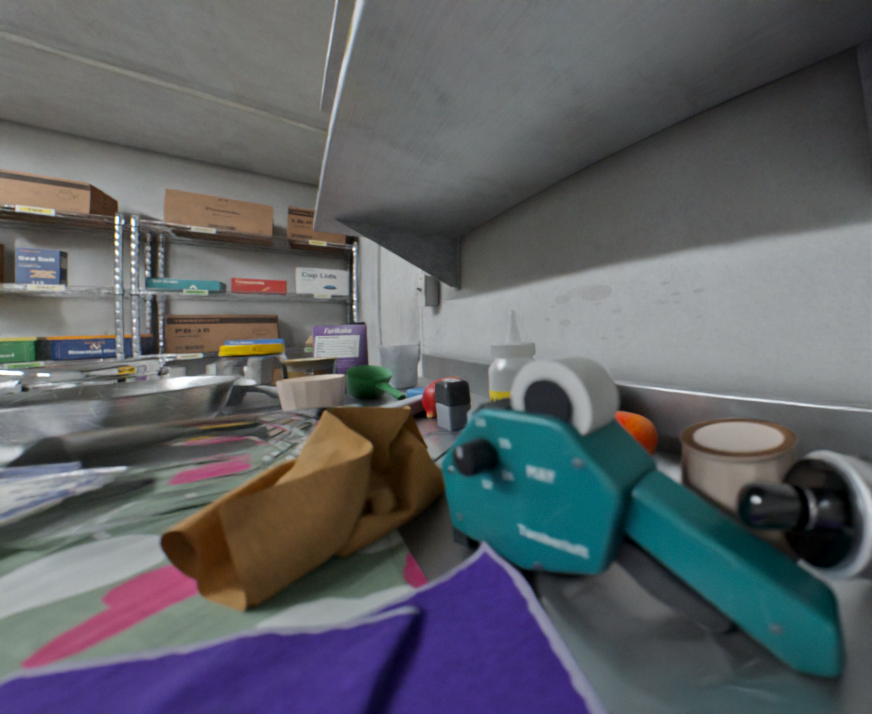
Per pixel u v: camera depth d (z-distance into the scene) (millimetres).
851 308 267
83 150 1332
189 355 1389
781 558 131
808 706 99
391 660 111
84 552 167
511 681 109
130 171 1446
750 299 324
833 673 105
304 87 1198
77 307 1328
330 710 93
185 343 1475
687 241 368
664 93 312
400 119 322
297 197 1997
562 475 145
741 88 305
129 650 112
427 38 227
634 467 153
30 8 769
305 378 486
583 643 127
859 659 115
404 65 251
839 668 105
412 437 255
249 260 1818
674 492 147
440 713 97
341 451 196
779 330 307
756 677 111
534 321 570
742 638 128
